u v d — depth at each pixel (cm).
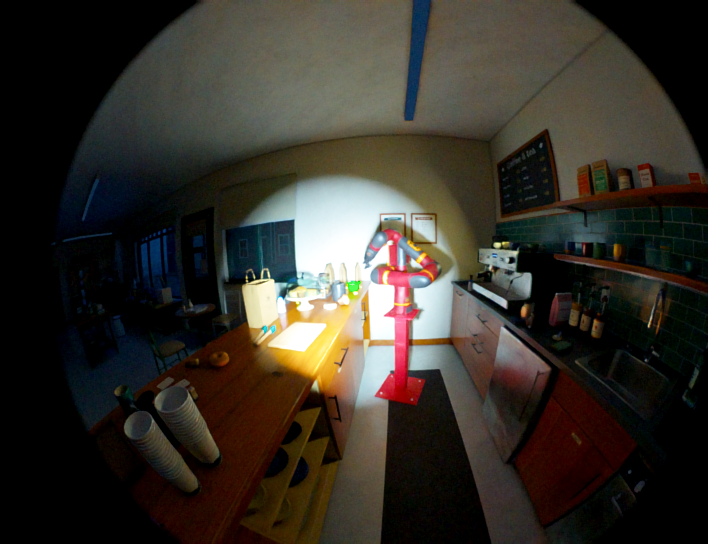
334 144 232.5
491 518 46.6
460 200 240.4
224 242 265.5
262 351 80.6
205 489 14.0
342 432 104.4
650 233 41.0
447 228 247.4
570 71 48.5
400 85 128.6
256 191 244.6
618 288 69.1
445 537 41.2
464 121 182.1
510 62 73.9
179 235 261.2
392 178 239.1
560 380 63.6
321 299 170.6
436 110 166.9
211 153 181.2
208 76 58.2
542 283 120.6
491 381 127.5
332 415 91.3
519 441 76.7
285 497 42.9
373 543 40.8
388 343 275.8
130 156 74.2
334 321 121.9
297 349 84.0
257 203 247.4
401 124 201.2
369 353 256.5
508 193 199.1
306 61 85.8
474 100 138.8
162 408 18.0
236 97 100.8
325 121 183.7
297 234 255.3
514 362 100.9
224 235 264.1
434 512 60.0
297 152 235.1
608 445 23.4
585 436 37.0
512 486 64.5
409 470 93.9
